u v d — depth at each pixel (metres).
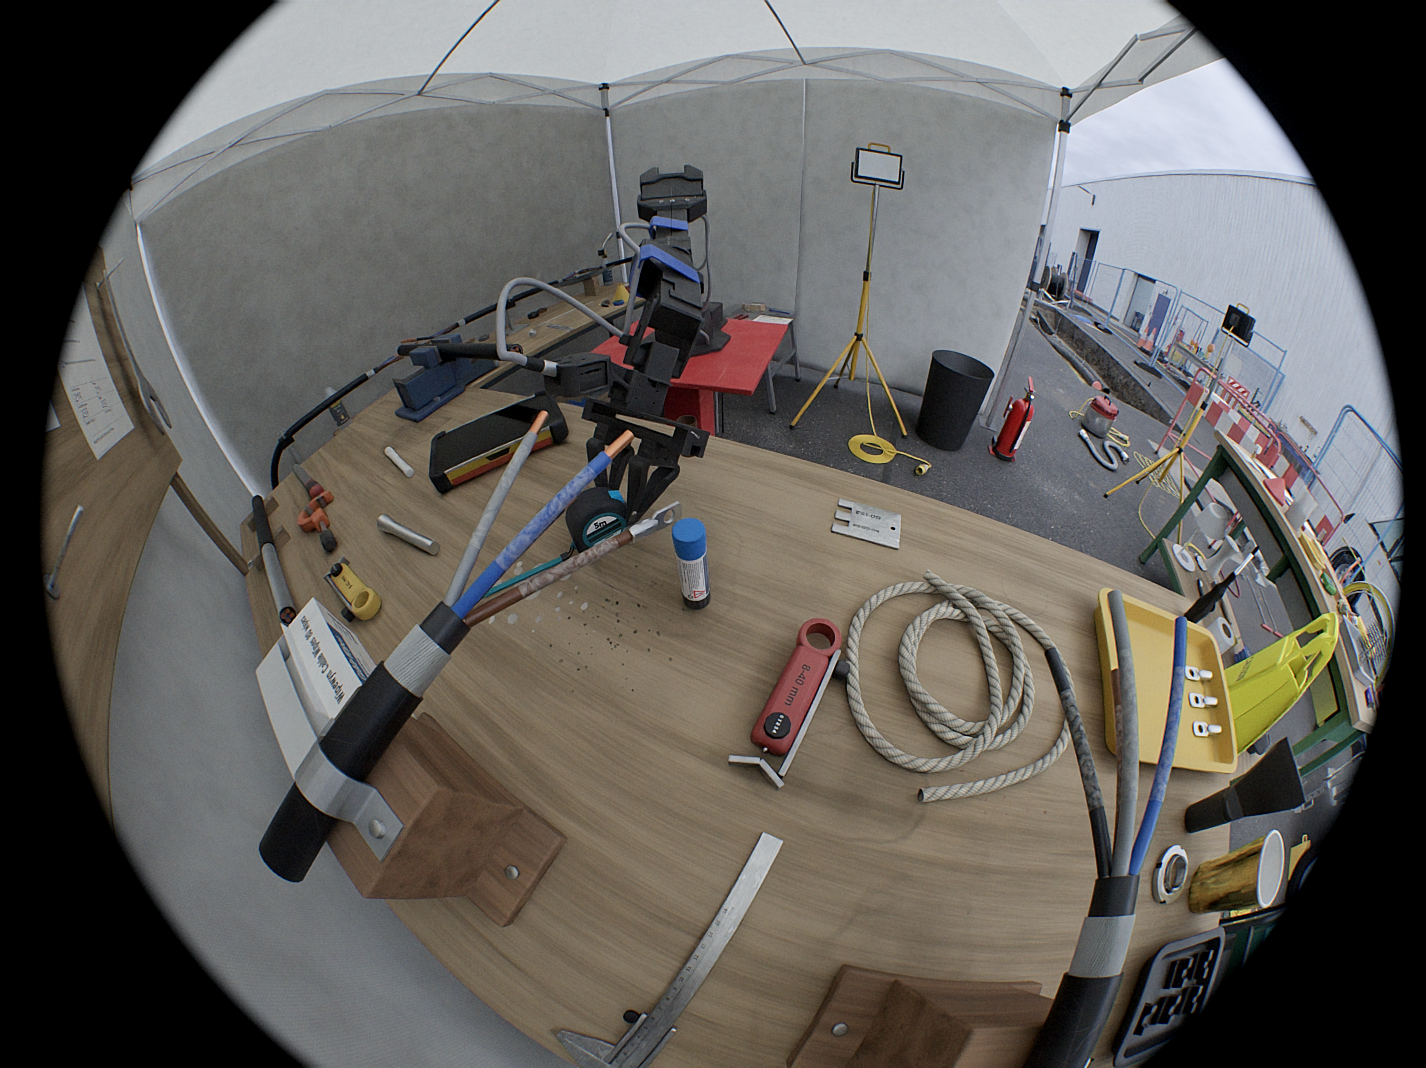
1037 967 0.092
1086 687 0.251
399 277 1.233
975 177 1.277
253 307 0.629
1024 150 1.012
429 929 0.129
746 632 0.327
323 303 0.938
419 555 0.392
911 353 2.194
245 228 0.419
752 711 0.277
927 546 0.388
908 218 1.635
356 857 0.092
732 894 0.179
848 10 0.716
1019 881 0.152
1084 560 0.359
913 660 0.287
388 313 1.267
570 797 0.227
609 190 2.145
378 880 0.089
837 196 1.721
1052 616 0.312
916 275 1.847
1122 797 0.086
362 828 0.103
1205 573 0.996
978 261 1.603
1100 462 1.979
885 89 1.126
